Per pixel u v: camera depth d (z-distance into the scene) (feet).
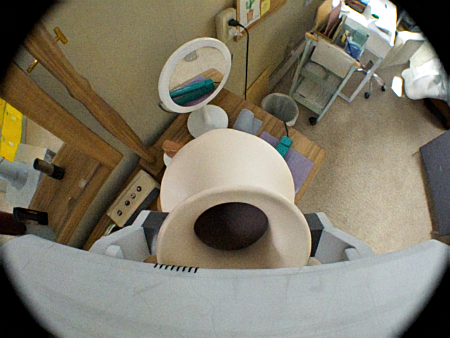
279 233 0.318
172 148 1.505
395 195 4.569
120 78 1.365
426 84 4.135
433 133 5.008
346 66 2.729
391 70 5.711
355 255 0.227
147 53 1.425
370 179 4.723
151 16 1.176
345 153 4.924
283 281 0.176
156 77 1.716
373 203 4.561
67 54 0.842
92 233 2.001
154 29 1.297
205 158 0.439
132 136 1.498
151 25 1.244
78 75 0.805
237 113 2.287
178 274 0.188
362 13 3.113
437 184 3.760
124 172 2.173
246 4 1.906
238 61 2.871
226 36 2.000
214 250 0.418
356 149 4.942
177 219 0.268
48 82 0.838
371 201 4.577
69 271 0.166
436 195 3.828
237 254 0.407
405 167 4.751
